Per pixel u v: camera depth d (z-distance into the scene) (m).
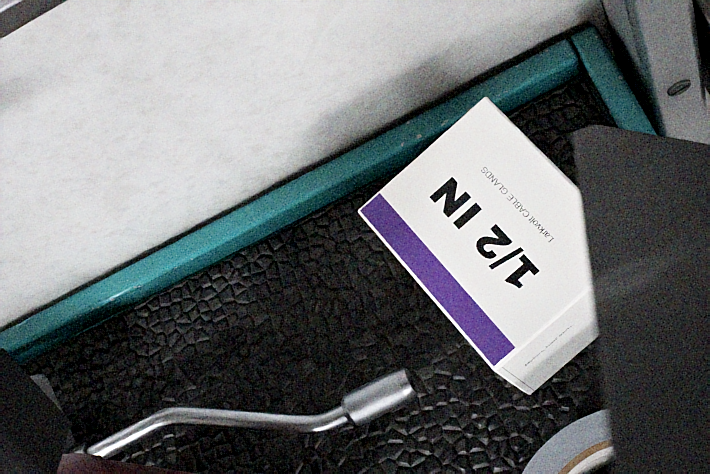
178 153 0.507
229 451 0.547
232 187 0.554
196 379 0.564
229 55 0.453
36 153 0.466
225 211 0.575
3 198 0.488
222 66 0.458
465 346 0.520
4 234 0.516
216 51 0.447
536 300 0.442
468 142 0.472
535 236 0.450
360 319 0.543
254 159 0.537
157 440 0.562
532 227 0.451
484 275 0.453
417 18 0.478
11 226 0.511
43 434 0.096
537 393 0.503
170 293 0.584
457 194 0.467
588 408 0.493
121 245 0.567
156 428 0.528
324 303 0.552
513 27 0.513
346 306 0.547
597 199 0.057
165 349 0.575
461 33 0.502
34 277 0.564
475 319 0.449
